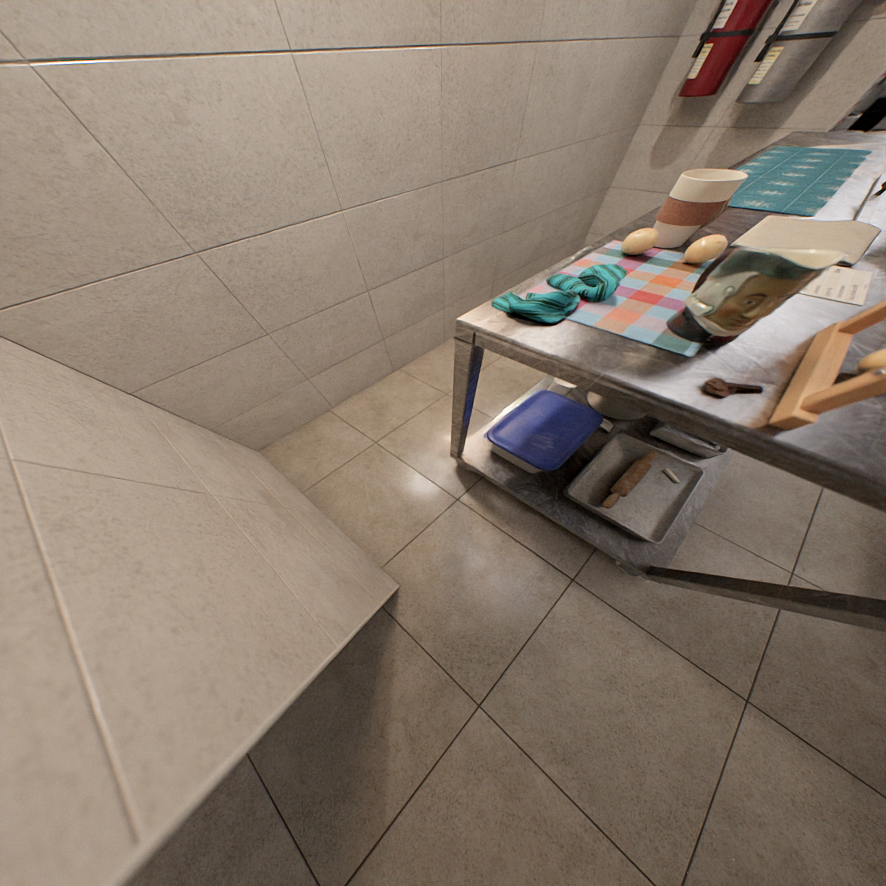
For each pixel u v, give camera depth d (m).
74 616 0.206
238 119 0.527
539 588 0.867
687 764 0.641
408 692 0.736
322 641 0.377
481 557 0.928
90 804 0.140
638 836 0.585
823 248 0.433
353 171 0.714
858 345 0.311
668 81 1.263
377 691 0.740
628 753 0.655
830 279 0.396
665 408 0.286
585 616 0.818
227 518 0.500
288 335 0.922
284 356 0.970
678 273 0.425
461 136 0.839
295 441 1.258
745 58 1.116
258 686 0.257
